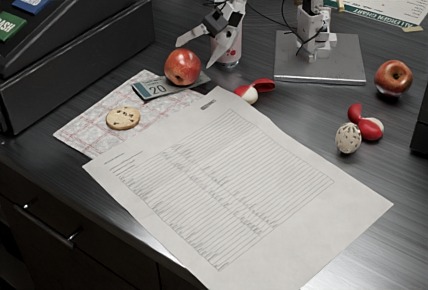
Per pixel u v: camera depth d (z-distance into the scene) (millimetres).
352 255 775
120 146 964
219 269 765
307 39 1093
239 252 786
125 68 1160
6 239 1689
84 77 1092
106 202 870
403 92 1016
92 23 1074
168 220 836
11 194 1129
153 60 1180
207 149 948
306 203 852
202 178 896
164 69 1073
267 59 1169
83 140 981
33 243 1225
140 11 1155
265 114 1026
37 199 1040
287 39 1204
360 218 826
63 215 1007
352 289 732
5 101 948
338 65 1121
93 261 1045
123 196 876
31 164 943
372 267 758
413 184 876
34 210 1094
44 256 1228
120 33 1130
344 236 801
